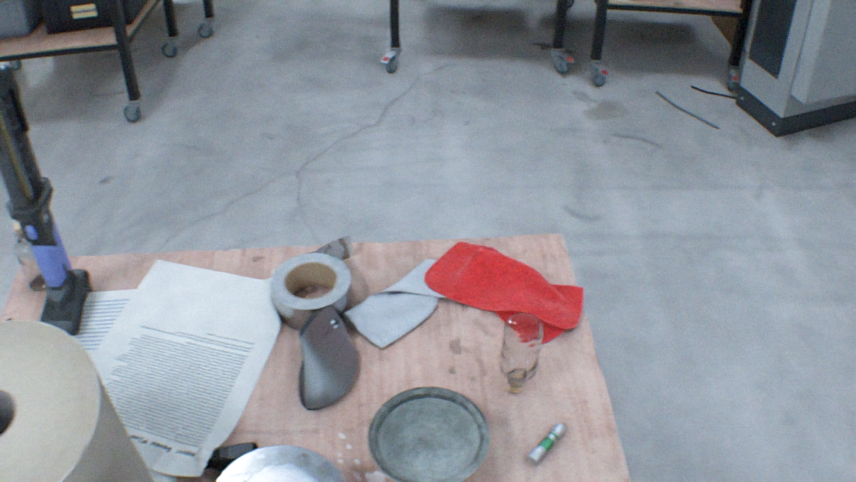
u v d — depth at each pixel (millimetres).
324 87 2898
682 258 2185
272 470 687
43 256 825
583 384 831
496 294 921
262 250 992
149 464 741
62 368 579
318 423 792
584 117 2743
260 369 844
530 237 1012
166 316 901
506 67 3014
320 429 786
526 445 772
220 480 676
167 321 895
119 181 2468
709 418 1760
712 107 2823
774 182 2470
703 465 1661
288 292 882
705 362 1892
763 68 2628
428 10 3421
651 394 1821
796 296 2064
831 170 2534
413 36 3218
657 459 1680
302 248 995
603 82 2876
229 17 3413
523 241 1006
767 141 2658
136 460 636
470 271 942
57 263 841
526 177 2469
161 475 735
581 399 815
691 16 3458
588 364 852
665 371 1874
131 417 788
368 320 889
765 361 1888
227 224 2296
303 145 2605
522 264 933
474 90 2876
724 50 3199
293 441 774
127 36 2512
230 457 734
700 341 1946
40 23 2675
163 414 793
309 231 2272
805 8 2333
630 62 3072
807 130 2728
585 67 3027
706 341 1945
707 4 2718
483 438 712
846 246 2226
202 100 2846
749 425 1739
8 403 572
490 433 784
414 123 2703
